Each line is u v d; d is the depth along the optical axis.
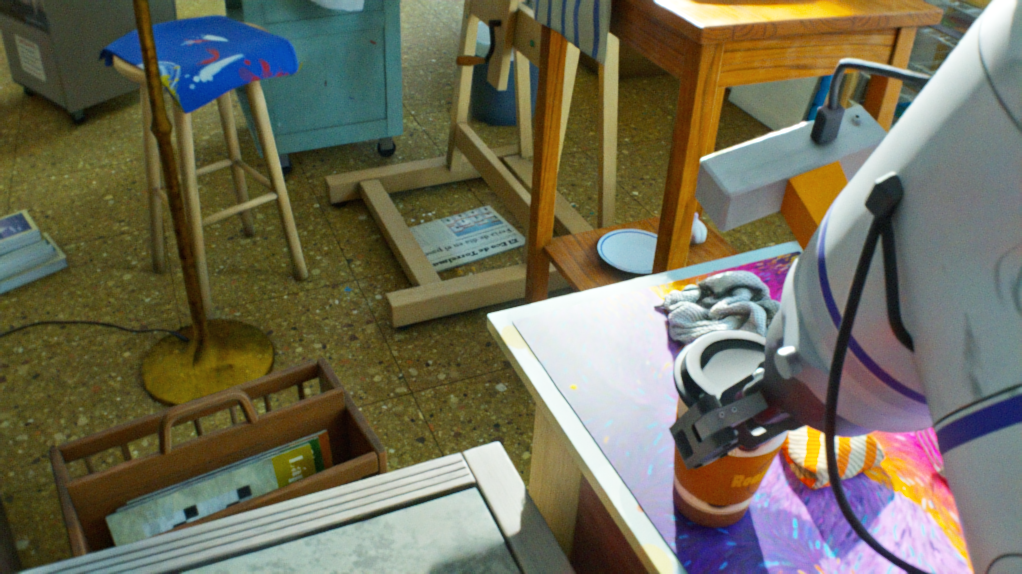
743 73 1.000
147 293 1.866
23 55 2.542
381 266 1.995
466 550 0.642
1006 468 0.208
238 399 1.074
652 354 0.701
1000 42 0.195
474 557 0.637
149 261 1.968
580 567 0.697
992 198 0.204
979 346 0.218
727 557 0.536
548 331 0.719
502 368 1.724
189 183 1.640
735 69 0.992
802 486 0.588
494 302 1.860
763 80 1.020
